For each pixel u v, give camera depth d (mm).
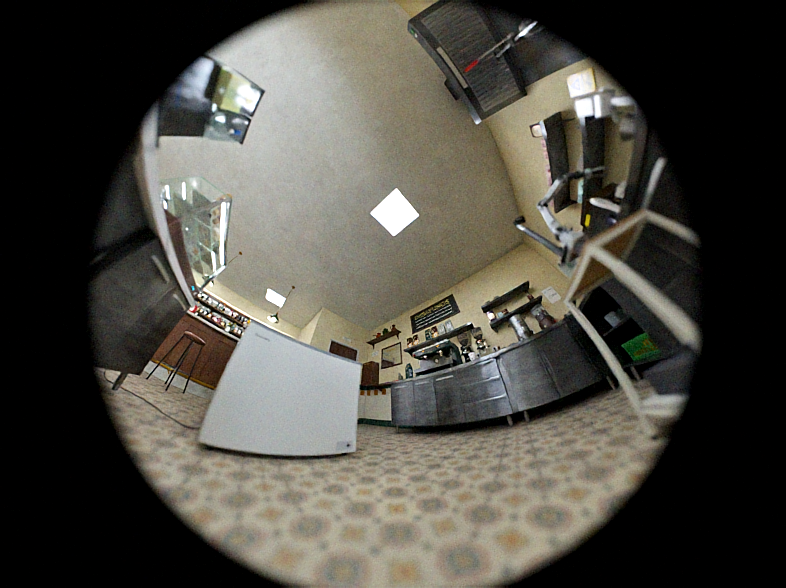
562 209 873
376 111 989
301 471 392
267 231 2051
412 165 1545
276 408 604
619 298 375
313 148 1248
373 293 3437
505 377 1266
